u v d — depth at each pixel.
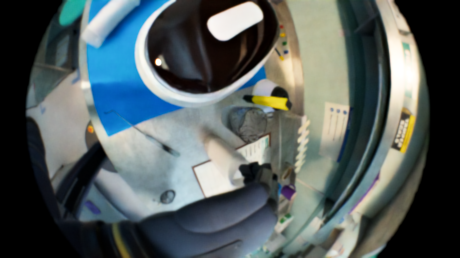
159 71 0.114
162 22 0.095
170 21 0.097
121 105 0.200
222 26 0.116
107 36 0.137
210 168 0.348
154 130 0.252
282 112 0.460
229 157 0.228
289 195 0.604
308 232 0.668
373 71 0.187
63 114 0.404
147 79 0.126
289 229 0.965
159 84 0.129
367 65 0.203
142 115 0.231
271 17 0.160
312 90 0.475
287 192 0.626
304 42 0.408
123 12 0.121
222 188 0.393
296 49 0.402
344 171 0.385
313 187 0.599
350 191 0.214
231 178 0.202
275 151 0.507
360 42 0.187
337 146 0.417
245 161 0.208
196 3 0.102
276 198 0.087
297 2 0.317
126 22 0.152
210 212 0.053
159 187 0.280
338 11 0.196
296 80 0.466
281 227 0.632
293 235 0.910
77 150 0.551
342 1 0.149
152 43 0.099
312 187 0.606
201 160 0.332
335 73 0.345
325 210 0.420
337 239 0.277
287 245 1.091
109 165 0.625
